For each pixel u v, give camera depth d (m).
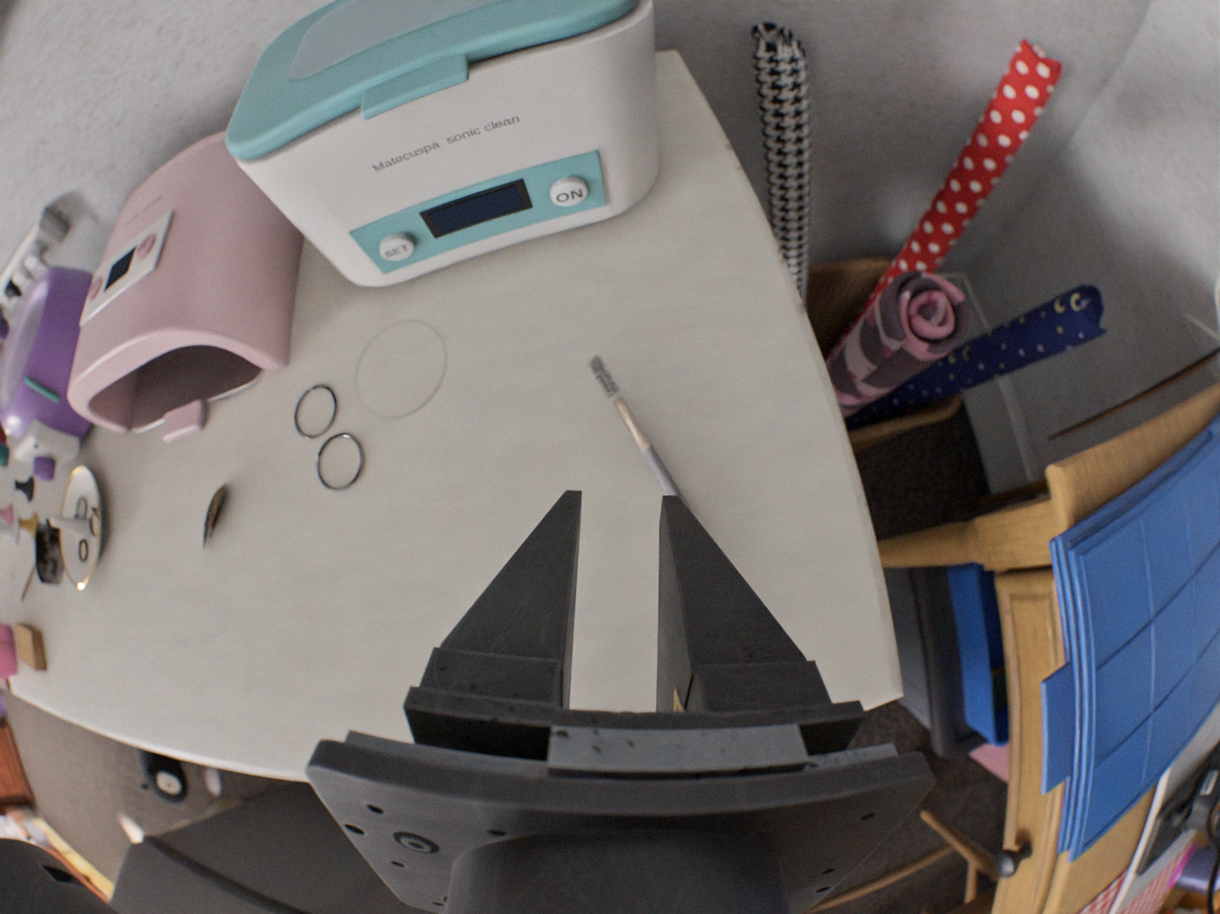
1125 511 0.181
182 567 0.243
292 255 0.273
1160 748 0.134
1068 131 0.416
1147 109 0.238
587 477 0.234
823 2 0.302
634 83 0.175
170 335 0.192
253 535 0.243
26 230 0.218
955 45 0.325
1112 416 0.533
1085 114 0.368
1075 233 0.513
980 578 0.651
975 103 0.410
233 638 0.230
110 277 0.194
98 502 0.244
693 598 0.116
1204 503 0.166
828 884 0.078
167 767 0.791
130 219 0.209
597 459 0.235
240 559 0.240
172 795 0.749
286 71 0.149
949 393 0.600
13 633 0.250
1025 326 0.423
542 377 0.246
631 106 0.187
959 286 0.882
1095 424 0.580
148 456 0.264
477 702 0.076
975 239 0.740
